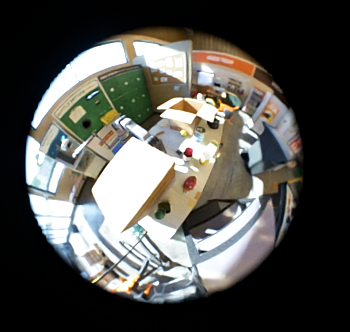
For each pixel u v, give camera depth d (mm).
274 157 353
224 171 1239
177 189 463
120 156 291
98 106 717
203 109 458
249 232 113
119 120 346
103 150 1271
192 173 493
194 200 416
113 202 209
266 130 420
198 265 108
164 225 372
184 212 394
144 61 666
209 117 415
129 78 889
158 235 344
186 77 853
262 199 189
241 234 131
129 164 265
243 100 1832
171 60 559
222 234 211
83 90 320
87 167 1229
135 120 1913
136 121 1965
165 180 278
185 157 478
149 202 255
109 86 730
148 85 1412
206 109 462
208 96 3000
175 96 1452
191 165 518
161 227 368
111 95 915
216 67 1203
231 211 448
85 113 593
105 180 252
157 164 248
